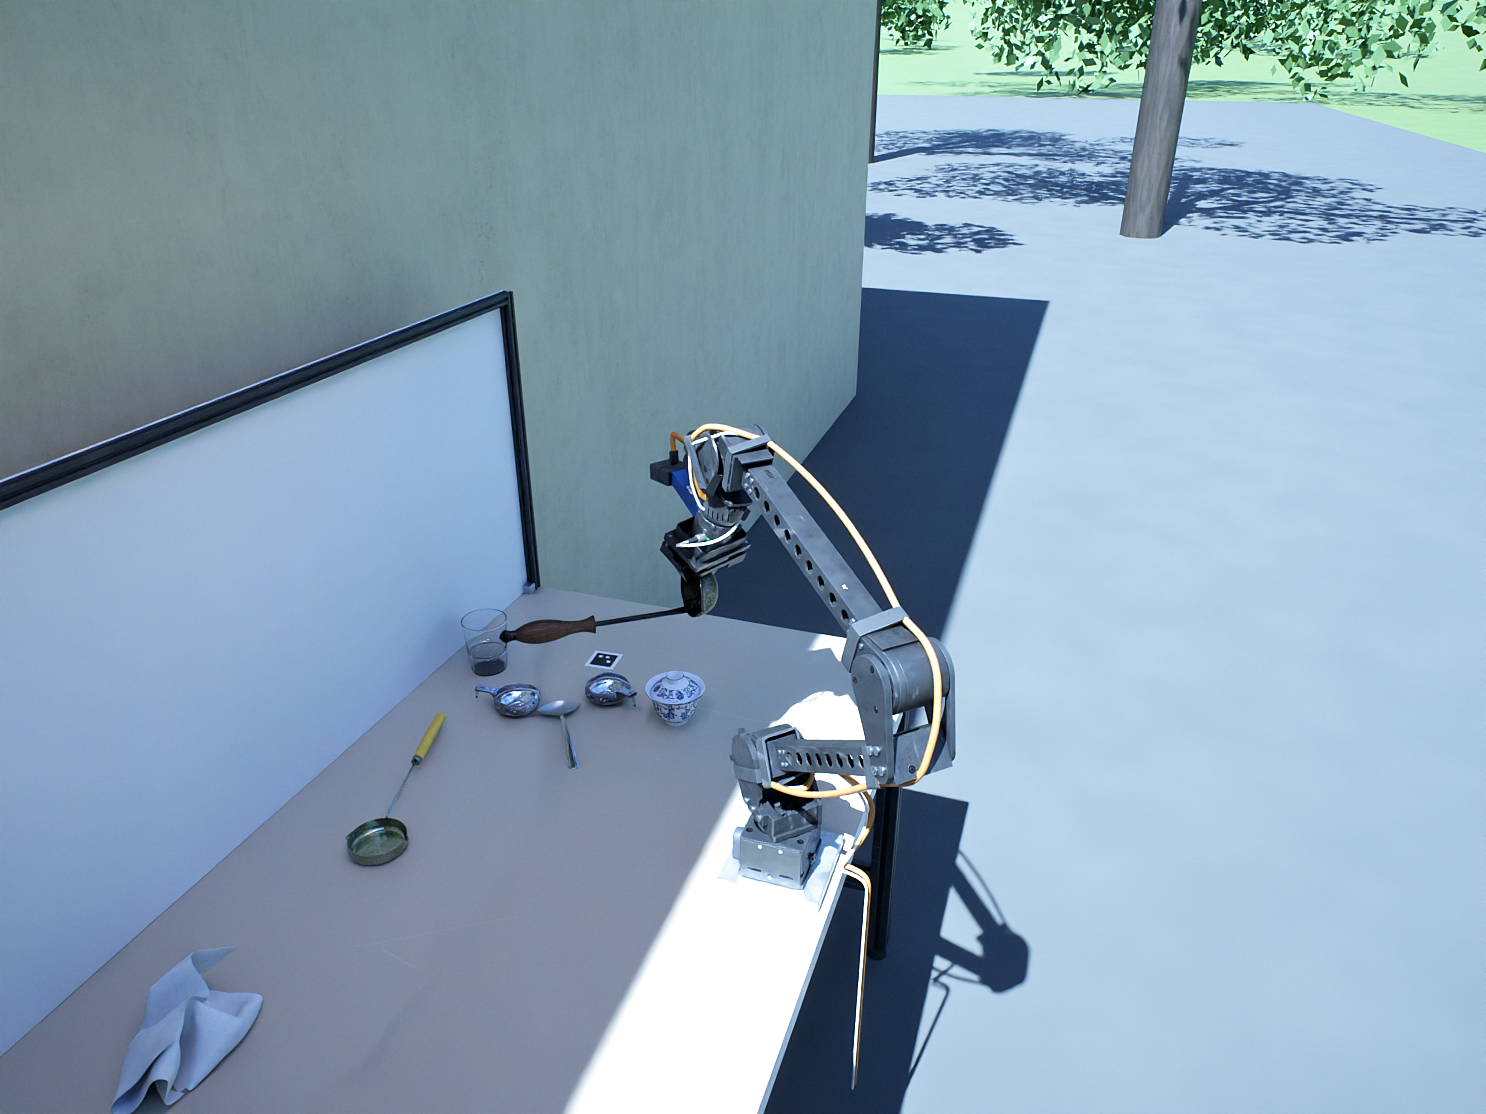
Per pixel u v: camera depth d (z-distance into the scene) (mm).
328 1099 1105
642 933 1314
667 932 1316
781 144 3872
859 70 4846
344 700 1629
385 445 1634
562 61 2283
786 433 4531
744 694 1801
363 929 1317
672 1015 1203
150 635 1258
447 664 1882
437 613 1842
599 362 2673
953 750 1044
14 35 1154
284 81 1535
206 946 1291
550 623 1386
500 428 1953
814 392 4908
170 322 1405
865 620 1040
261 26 1480
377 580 1665
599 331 2647
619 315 2747
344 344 1742
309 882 1390
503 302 1863
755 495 1232
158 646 1272
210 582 1335
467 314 1769
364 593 1638
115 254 1312
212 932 1311
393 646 1731
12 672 1096
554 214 2346
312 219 1630
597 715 1741
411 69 1804
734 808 1531
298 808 1525
